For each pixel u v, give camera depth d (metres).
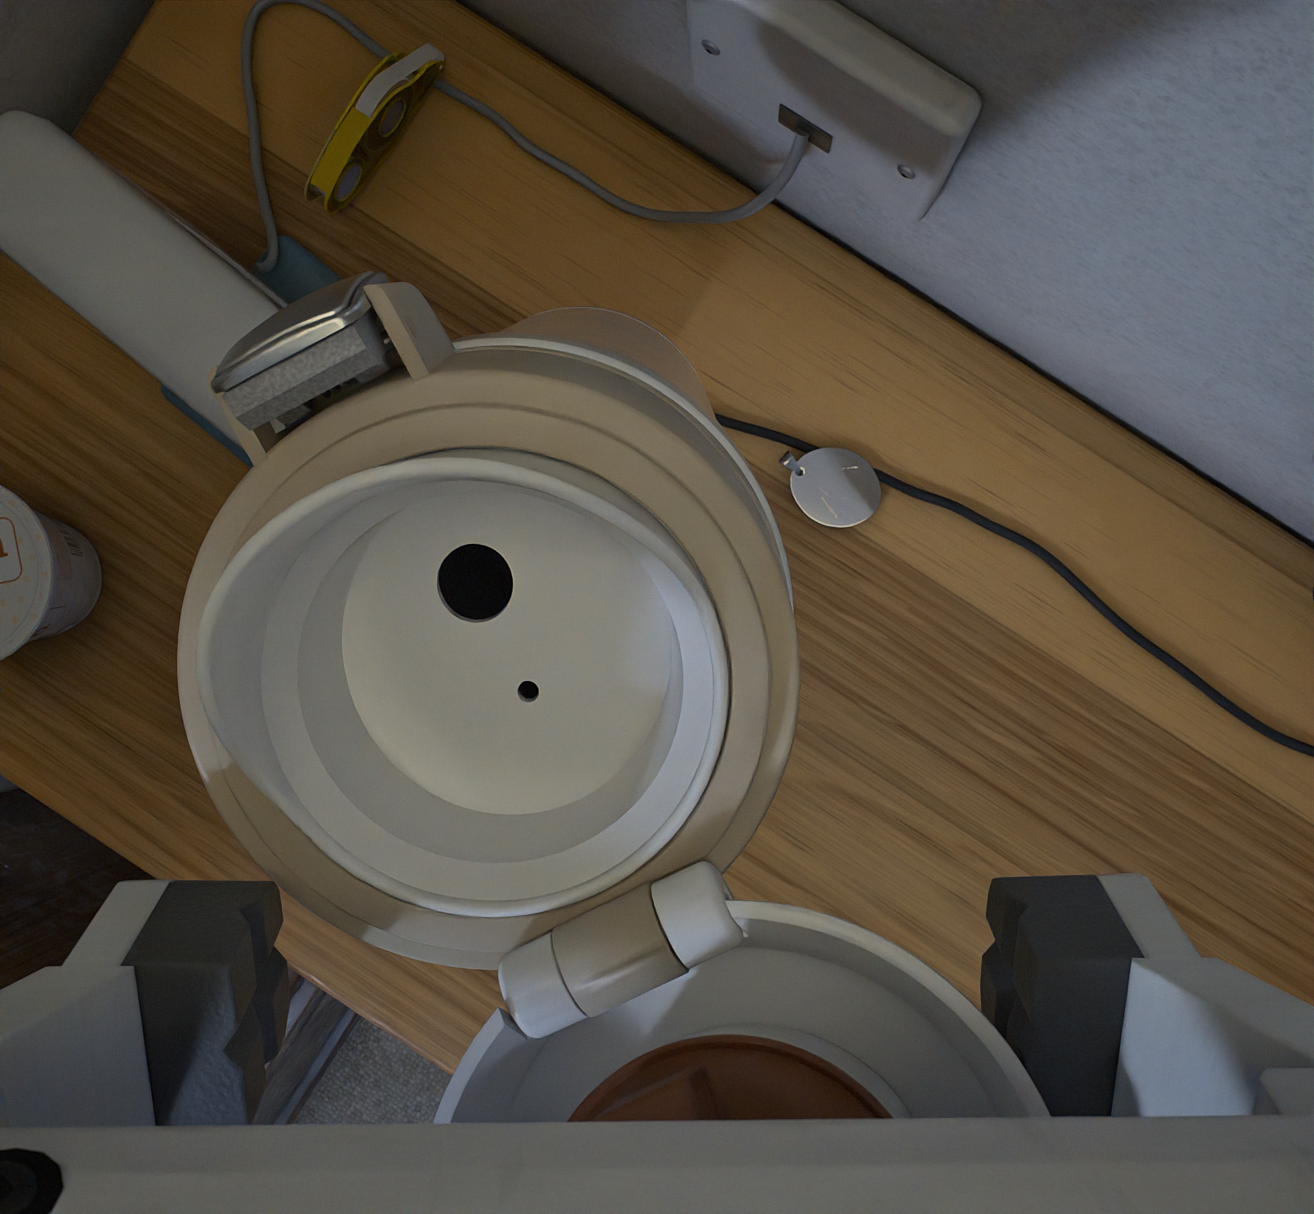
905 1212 0.084
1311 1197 0.085
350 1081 1.561
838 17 0.366
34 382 0.575
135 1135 0.091
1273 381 0.430
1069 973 0.126
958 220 0.464
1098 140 0.353
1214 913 0.556
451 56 0.567
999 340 0.561
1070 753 0.558
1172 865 0.557
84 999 0.119
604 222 0.565
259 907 0.134
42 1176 0.086
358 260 0.569
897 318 0.560
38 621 0.506
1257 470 0.517
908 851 0.561
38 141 0.423
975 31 0.339
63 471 0.574
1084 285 0.450
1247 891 0.556
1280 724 0.555
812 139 0.428
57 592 0.522
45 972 0.122
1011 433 0.559
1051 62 0.331
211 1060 0.127
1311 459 0.472
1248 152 0.315
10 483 0.575
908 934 0.561
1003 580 0.559
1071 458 0.558
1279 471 0.503
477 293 0.567
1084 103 0.340
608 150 0.565
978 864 0.560
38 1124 0.117
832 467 0.557
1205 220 0.358
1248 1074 0.116
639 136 0.564
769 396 0.563
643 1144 0.090
